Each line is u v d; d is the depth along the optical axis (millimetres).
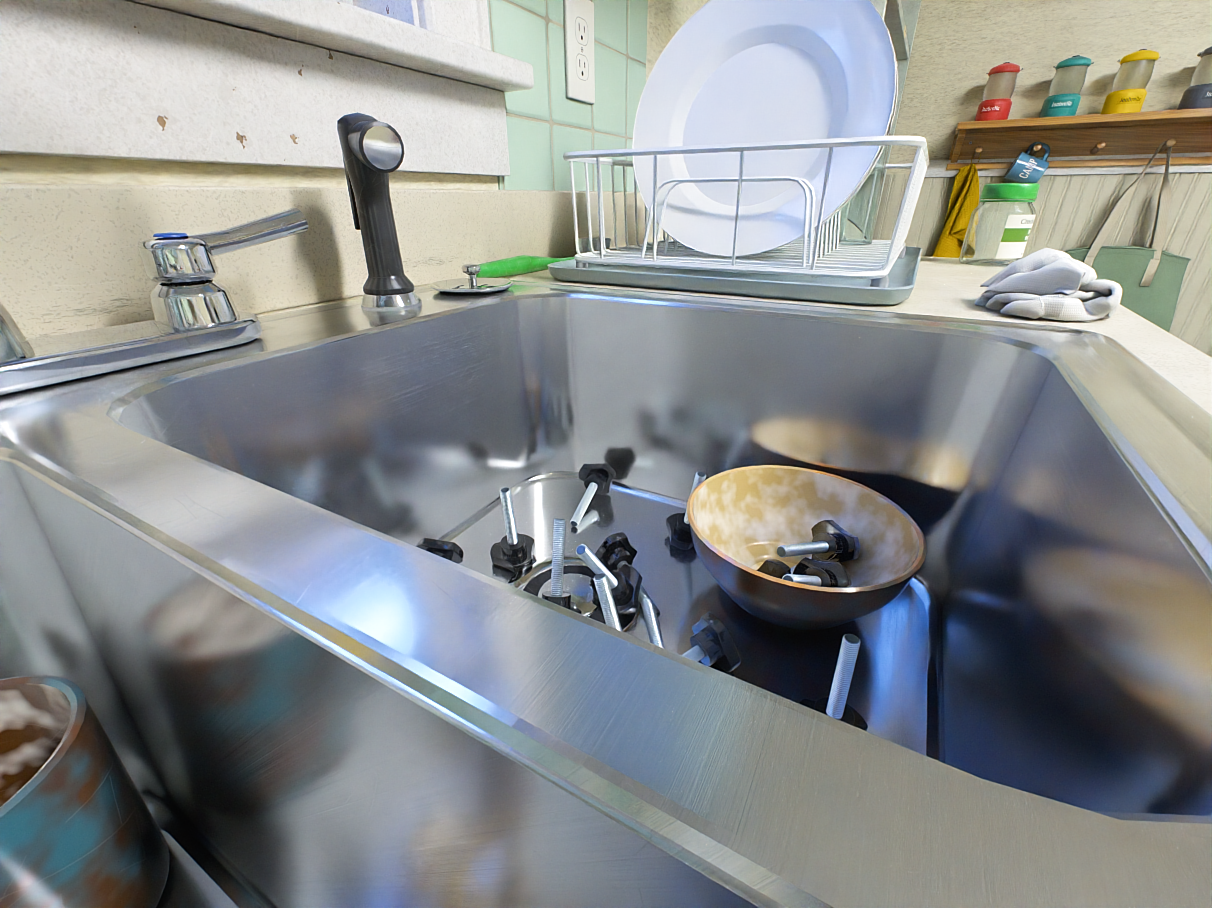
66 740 178
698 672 97
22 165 303
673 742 85
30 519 194
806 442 419
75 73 304
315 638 109
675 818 75
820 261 523
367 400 361
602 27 741
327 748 124
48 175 312
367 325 364
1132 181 1554
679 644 341
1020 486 278
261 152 395
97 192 318
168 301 291
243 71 374
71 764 177
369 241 396
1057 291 379
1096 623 167
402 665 99
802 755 83
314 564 126
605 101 786
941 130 1718
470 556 426
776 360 410
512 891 101
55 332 315
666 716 89
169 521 143
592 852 83
